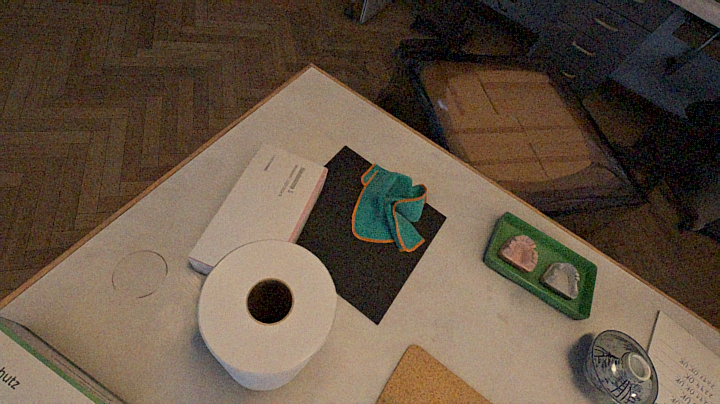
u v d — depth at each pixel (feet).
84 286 1.704
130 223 1.901
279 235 1.822
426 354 1.888
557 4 8.383
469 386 1.854
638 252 6.416
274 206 1.897
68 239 4.421
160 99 5.777
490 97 5.057
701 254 6.752
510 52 8.770
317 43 7.327
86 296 1.685
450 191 2.495
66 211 4.582
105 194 4.806
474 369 1.918
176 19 6.776
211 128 5.715
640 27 5.324
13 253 4.207
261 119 2.444
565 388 1.975
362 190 2.287
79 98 5.454
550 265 2.312
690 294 6.198
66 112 5.287
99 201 4.741
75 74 5.656
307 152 2.391
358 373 1.782
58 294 1.663
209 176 2.142
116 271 1.769
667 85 8.260
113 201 4.783
